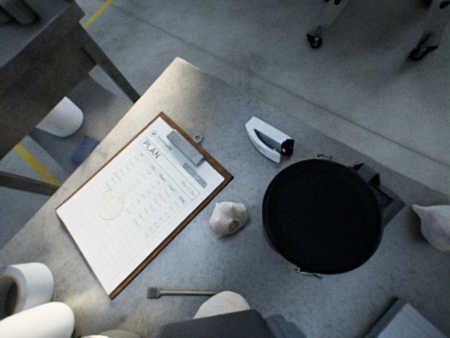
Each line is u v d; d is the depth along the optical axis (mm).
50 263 412
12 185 742
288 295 329
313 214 195
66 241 420
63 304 364
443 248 287
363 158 372
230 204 336
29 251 427
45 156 1605
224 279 351
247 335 51
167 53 1715
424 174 1133
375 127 1252
